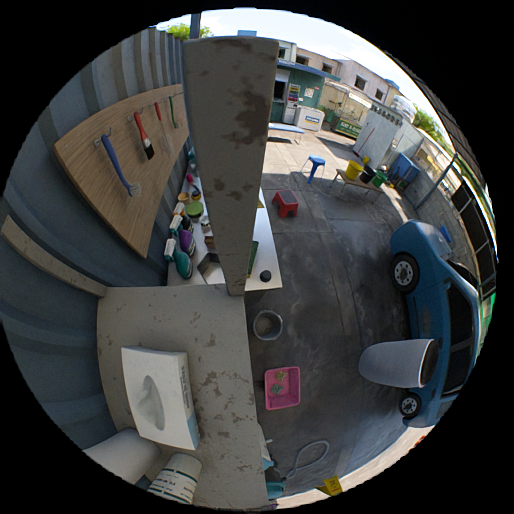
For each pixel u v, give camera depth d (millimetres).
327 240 1930
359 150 3303
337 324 1471
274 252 850
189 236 729
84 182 199
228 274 182
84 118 111
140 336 247
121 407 158
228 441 159
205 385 220
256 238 882
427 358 414
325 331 1442
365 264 1807
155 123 477
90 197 234
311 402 1089
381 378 799
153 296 285
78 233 232
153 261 650
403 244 1446
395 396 884
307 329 1454
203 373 230
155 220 673
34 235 80
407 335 1323
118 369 205
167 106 533
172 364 191
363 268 1779
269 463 388
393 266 1678
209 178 63
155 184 614
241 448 150
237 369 238
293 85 2596
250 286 765
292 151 2969
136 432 125
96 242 307
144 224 541
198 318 274
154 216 630
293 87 2673
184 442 120
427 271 1011
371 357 1075
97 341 222
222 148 50
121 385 188
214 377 228
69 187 171
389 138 2042
